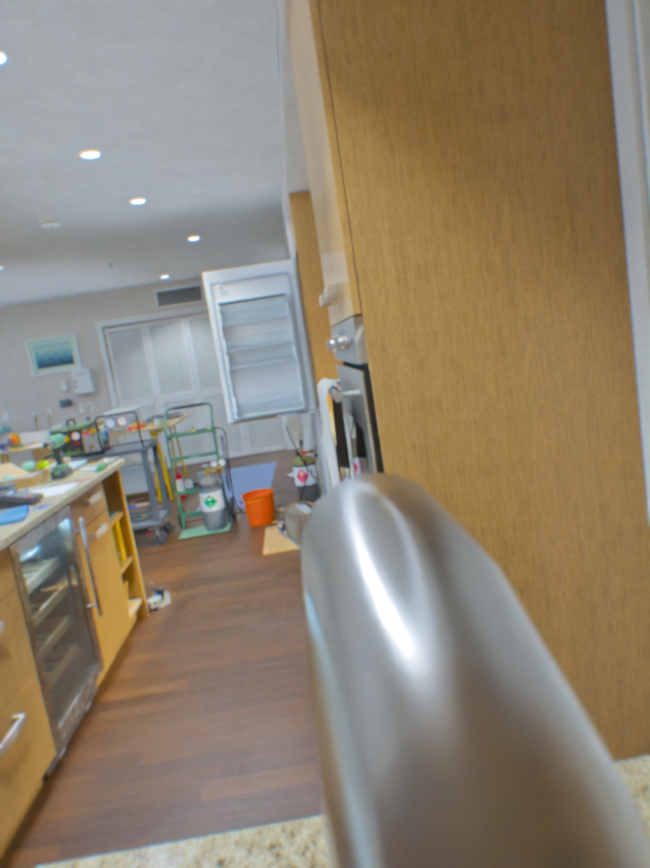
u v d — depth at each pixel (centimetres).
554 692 5.7
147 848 62.7
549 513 149.2
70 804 213.6
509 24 134.0
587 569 151.6
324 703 6.4
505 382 144.3
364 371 148.8
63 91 251.3
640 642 155.0
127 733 250.5
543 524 149.4
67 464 322.4
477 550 7.8
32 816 210.6
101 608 278.7
